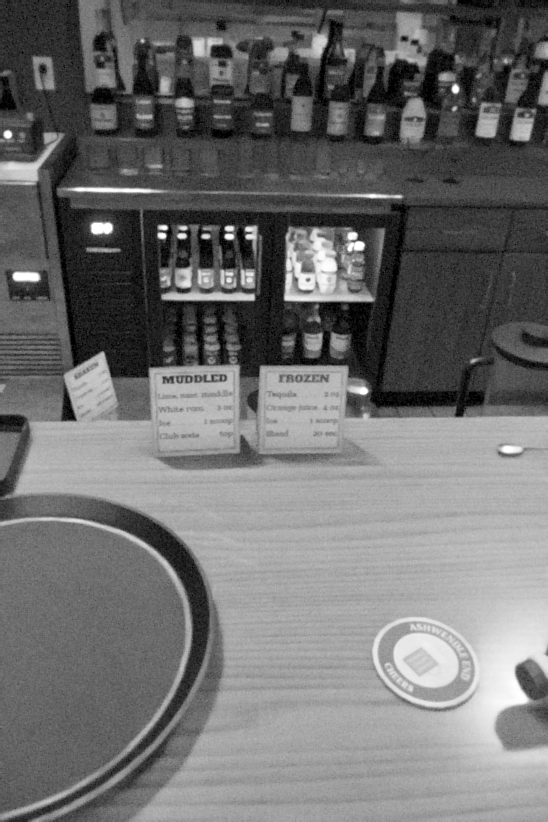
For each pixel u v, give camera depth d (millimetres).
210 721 542
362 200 2461
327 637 616
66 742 517
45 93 2671
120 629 608
